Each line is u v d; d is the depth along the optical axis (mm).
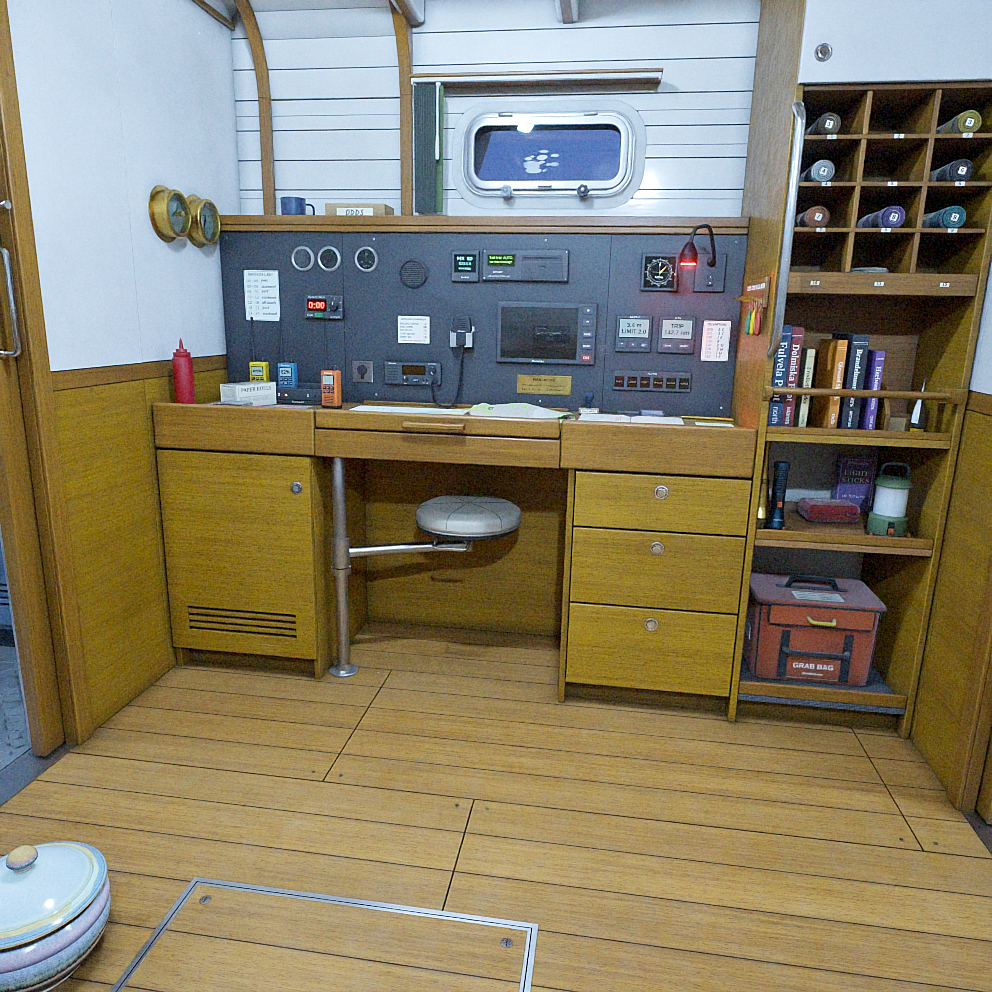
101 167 1863
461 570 2603
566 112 2323
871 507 2310
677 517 1961
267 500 2128
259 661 2324
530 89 2344
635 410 2357
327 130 2469
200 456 2127
